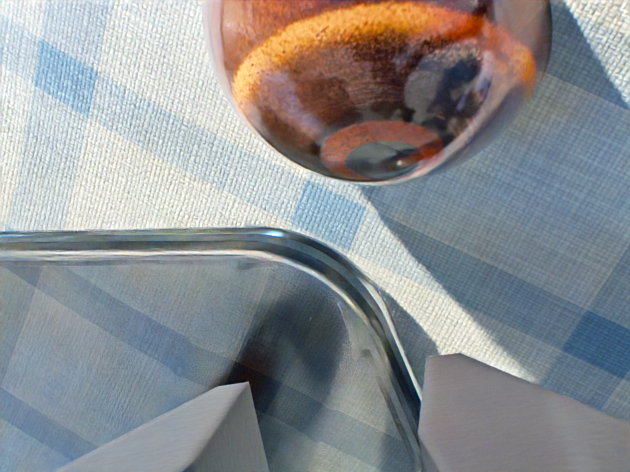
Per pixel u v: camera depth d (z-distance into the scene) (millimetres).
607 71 128
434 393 63
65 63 154
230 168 155
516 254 147
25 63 157
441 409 60
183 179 159
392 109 122
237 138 152
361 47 119
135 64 150
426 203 147
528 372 158
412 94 121
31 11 151
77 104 158
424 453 55
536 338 154
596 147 134
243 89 127
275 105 125
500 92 124
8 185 172
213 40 129
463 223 147
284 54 122
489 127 127
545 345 154
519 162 139
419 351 163
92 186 166
